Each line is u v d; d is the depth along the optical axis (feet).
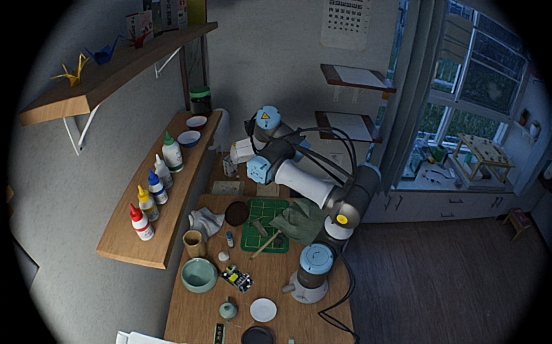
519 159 5.362
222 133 3.431
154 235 1.387
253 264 2.749
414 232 6.183
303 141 2.060
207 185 3.921
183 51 2.408
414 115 3.618
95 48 1.046
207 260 2.541
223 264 2.717
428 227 6.312
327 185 1.730
